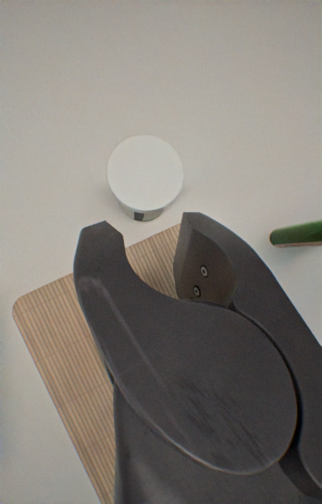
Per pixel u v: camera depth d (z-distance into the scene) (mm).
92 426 263
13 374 261
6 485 256
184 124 292
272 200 300
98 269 85
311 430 50
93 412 264
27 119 273
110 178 186
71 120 278
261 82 304
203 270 118
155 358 60
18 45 275
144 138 190
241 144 298
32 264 267
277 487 51
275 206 300
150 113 288
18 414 260
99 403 265
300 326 70
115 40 287
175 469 52
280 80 307
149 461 53
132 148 189
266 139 302
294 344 66
